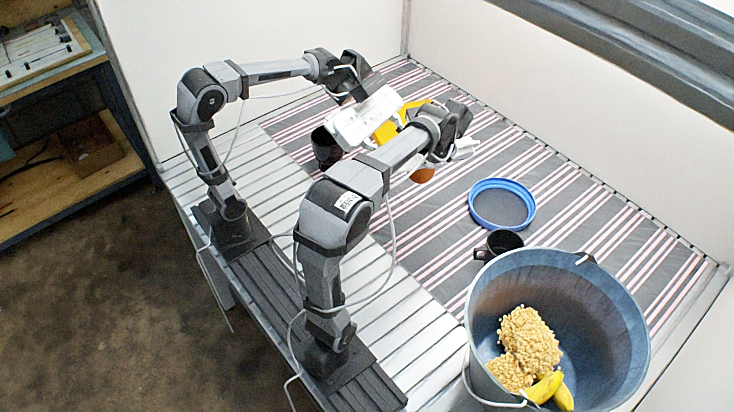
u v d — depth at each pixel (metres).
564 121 1.336
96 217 2.307
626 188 1.267
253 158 1.388
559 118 1.346
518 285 0.925
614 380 0.775
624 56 0.119
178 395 1.715
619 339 0.813
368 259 1.146
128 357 1.812
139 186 2.453
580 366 0.922
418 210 1.250
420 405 0.910
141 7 1.067
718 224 1.082
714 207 1.072
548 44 1.252
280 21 1.350
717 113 0.106
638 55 0.116
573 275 0.880
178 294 2.014
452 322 1.032
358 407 0.869
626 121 1.171
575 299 0.904
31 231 2.039
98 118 2.408
